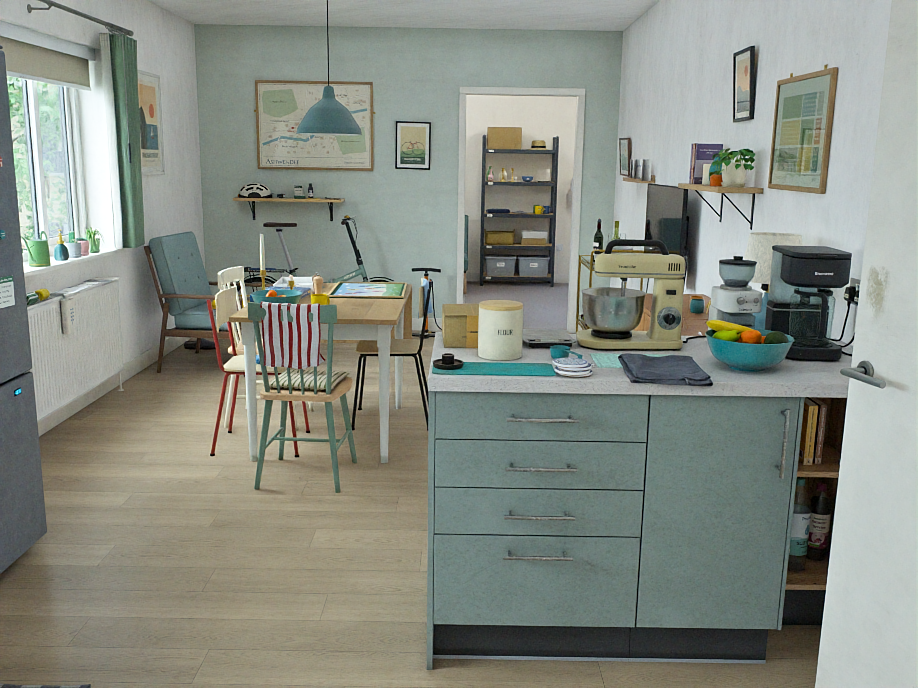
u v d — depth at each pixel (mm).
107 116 5313
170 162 6688
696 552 2493
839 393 2371
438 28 7210
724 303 2744
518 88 7290
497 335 2558
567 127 10556
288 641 2715
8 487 3061
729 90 4266
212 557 3276
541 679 2537
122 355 5484
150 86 6205
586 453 2432
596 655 2634
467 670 2576
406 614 2888
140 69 6040
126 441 4591
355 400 4820
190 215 7198
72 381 4773
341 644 2703
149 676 2520
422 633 2773
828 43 3105
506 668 2589
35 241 4591
